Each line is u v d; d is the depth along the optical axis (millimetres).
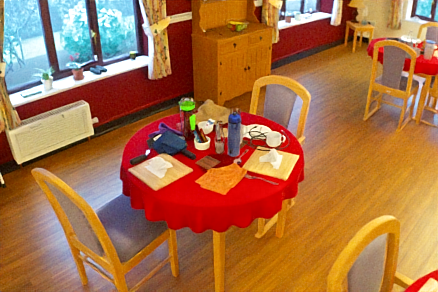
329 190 3064
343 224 2704
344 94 4812
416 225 2660
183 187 1879
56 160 3465
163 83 4275
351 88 4995
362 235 1263
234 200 1789
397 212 2798
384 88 3892
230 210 1770
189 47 4353
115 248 1878
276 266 2374
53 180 1549
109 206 2158
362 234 1267
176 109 4415
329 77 5350
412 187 3070
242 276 2307
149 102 4231
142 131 2384
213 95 4380
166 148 2135
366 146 3671
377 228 1306
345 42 6759
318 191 3055
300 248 2508
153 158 2009
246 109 4408
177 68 4342
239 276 2308
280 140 2205
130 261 1873
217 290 2141
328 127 4020
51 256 2421
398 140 3771
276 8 5012
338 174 3260
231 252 2487
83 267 2169
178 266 2277
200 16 4073
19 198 2956
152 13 3690
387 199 2941
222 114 2556
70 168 3350
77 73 3521
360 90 4938
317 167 3359
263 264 2391
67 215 1795
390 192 3020
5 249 2452
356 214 2796
